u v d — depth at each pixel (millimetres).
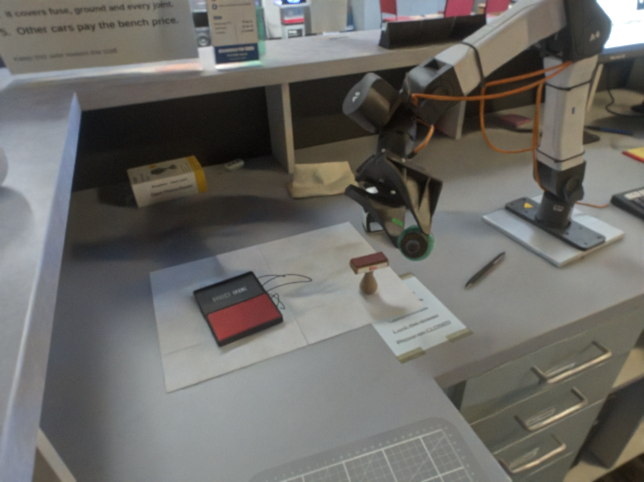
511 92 631
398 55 1105
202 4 6482
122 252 894
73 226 984
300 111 1278
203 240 922
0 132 684
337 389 607
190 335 696
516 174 1137
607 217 954
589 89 1479
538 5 623
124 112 1100
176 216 1008
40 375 326
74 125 759
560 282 780
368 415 572
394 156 588
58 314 747
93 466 526
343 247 885
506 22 634
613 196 988
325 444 541
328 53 1101
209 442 547
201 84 955
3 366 297
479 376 670
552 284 776
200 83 953
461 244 885
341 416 572
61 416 583
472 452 527
